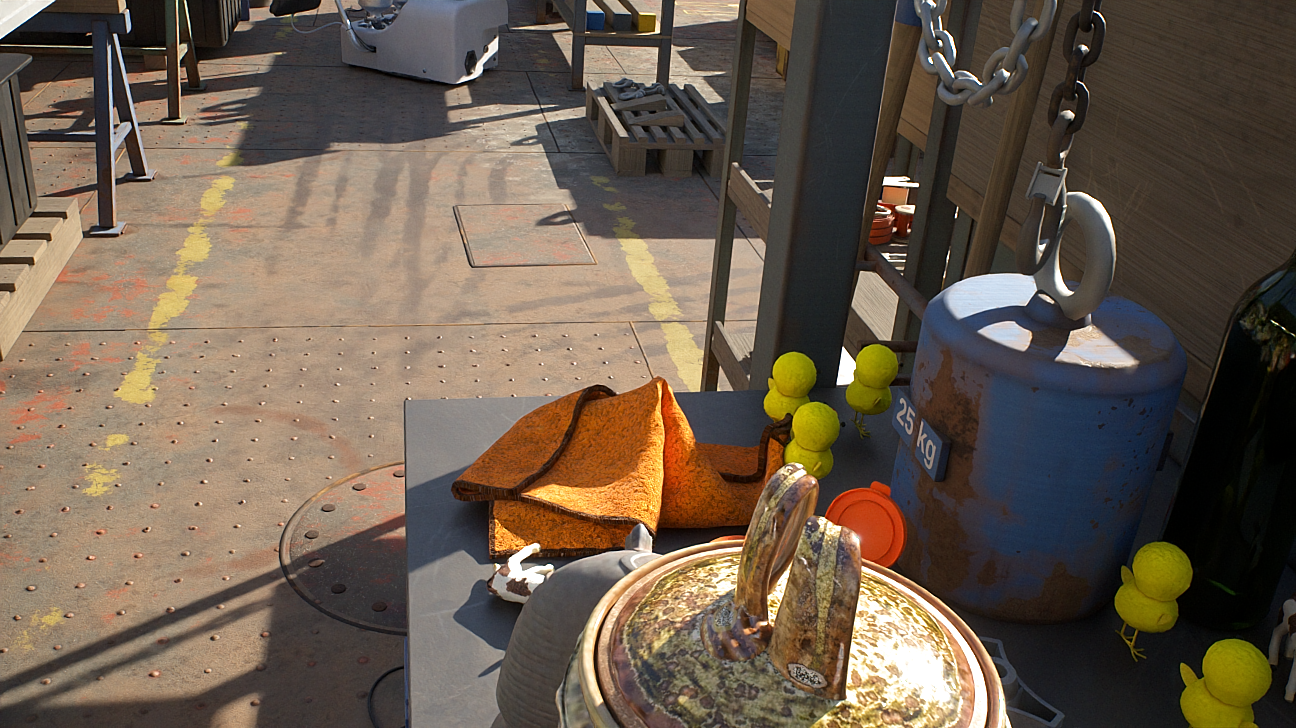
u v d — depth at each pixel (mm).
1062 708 652
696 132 4202
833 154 896
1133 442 663
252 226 3469
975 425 676
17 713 1682
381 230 3514
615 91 4662
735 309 3173
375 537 2122
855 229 929
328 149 4191
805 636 347
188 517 2143
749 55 2365
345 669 1816
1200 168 981
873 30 857
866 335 1727
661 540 769
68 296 2948
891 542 674
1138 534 816
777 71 5380
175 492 2211
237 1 5640
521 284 3221
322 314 2959
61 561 2001
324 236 3438
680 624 378
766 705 347
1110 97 1105
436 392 2637
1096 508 678
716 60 6007
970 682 376
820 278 943
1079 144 1158
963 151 1401
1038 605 706
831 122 884
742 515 779
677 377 2788
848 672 359
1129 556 791
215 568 2016
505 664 555
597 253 3469
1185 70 996
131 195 3634
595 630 390
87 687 1739
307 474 2303
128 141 3665
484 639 670
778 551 396
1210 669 597
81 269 3103
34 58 5091
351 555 2069
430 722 608
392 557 2073
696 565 416
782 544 394
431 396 2619
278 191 3759
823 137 888
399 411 2550
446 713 615
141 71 5009
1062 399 645
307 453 2372
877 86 878
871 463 877
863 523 687
